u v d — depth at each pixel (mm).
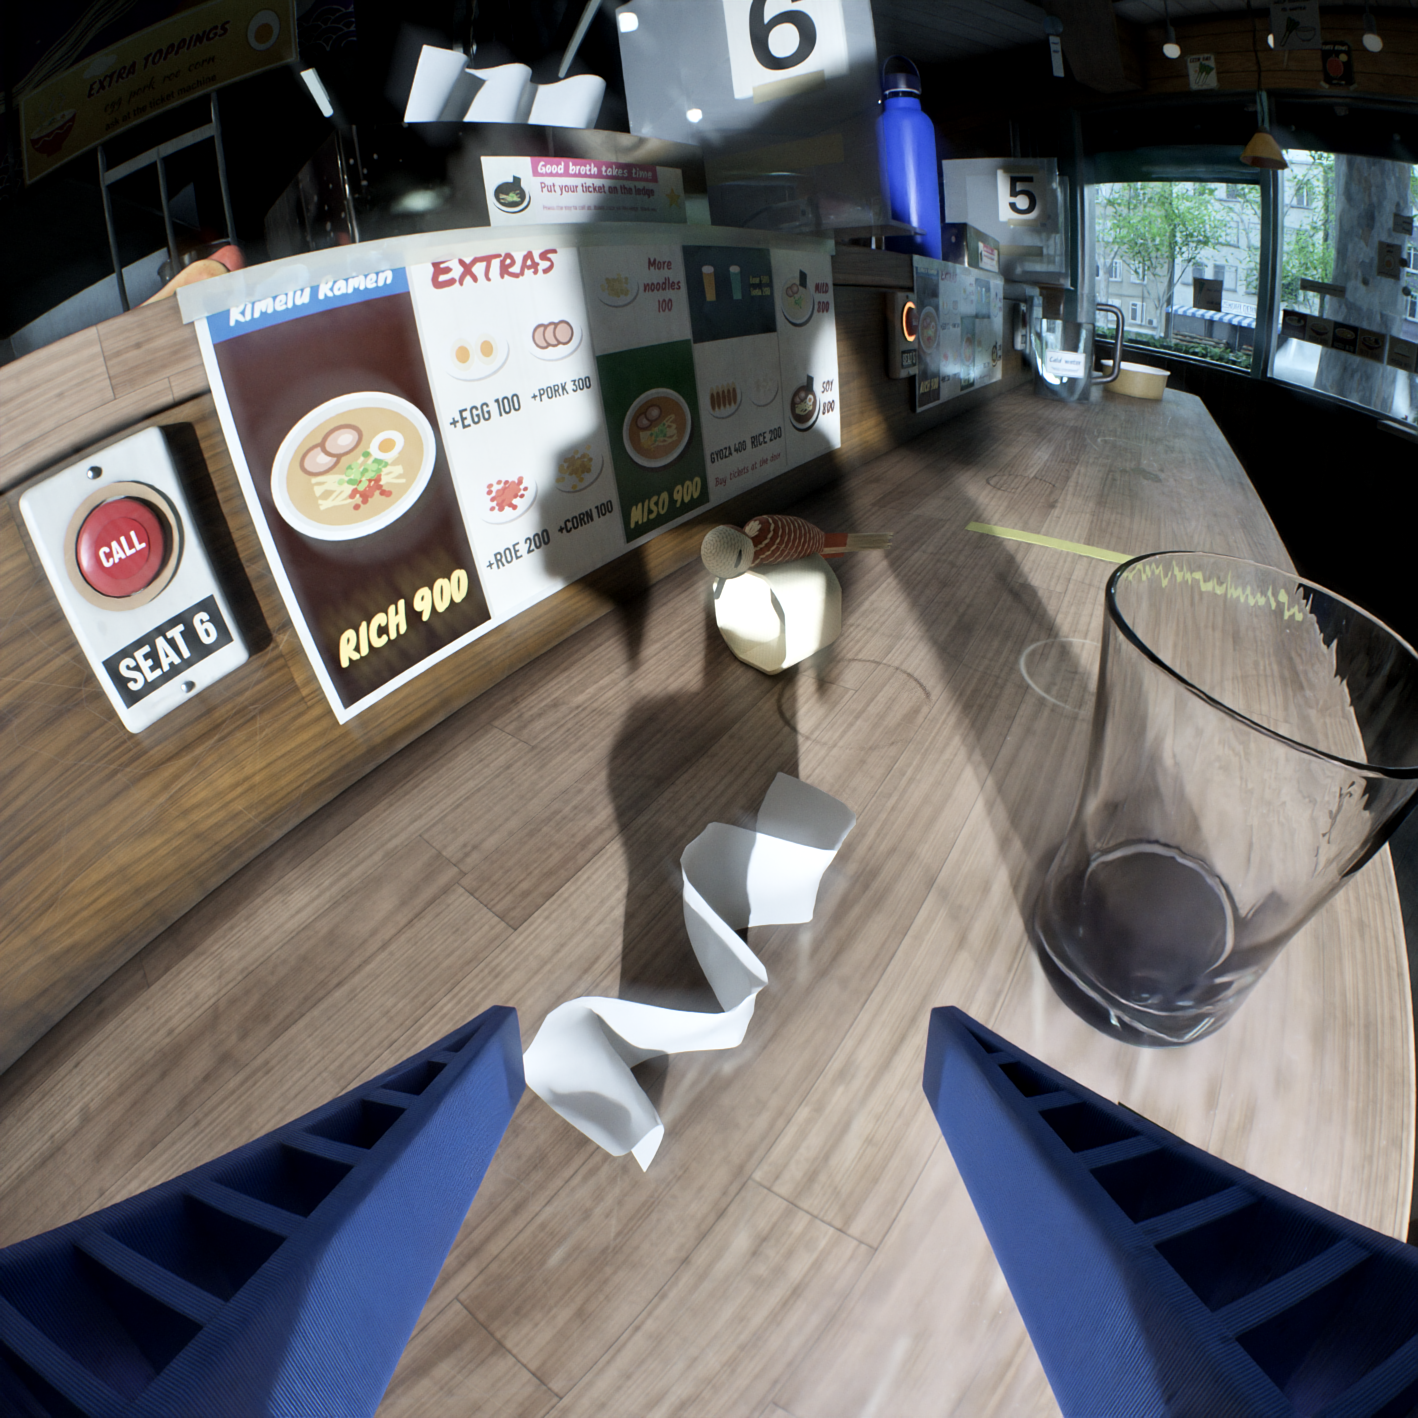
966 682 251
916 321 511
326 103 1009
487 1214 106
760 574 243
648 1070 136
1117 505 427
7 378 85
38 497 101
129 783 155
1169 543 361
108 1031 134
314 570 194
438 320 199
